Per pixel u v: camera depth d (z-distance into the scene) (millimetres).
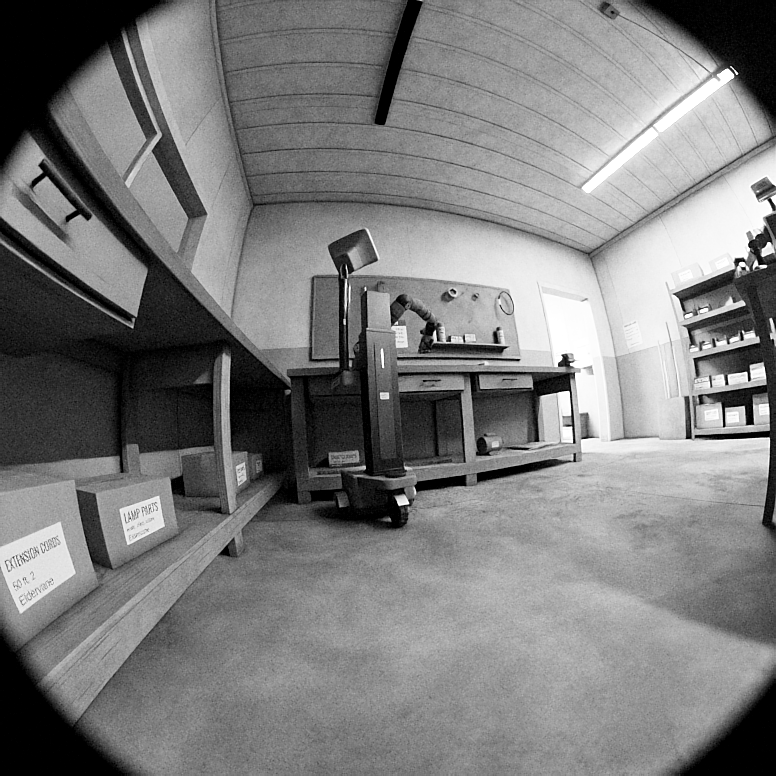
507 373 2074
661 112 759
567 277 3280
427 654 411
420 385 1894
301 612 557
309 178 2160
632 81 624
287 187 2219
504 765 127
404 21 592
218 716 179
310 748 168
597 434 3802
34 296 131
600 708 168
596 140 1444
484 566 774
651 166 1459
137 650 237
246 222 2270
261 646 399
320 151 1834
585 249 3418
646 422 2878
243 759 111
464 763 145
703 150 836
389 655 414
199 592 551
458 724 224
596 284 3462
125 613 216
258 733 173
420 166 2158
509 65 919
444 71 1064
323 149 1808
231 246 1998
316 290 2407
